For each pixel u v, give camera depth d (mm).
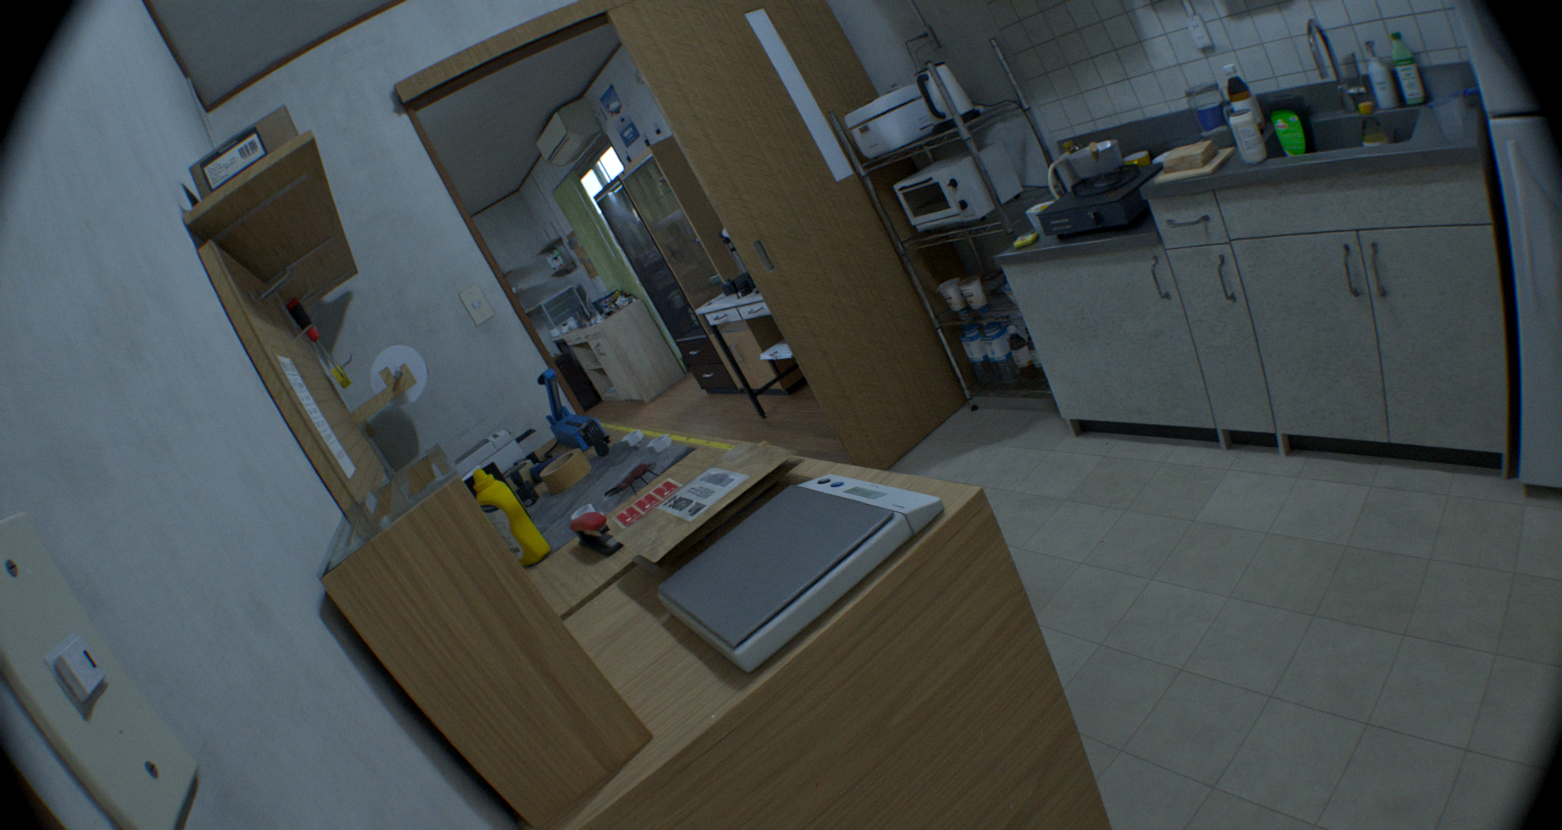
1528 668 745
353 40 1841
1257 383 1631
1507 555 951
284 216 1004
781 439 3797
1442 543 1111
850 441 2789
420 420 2100
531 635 598
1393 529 1244
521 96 4025
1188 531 1686
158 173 661
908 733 750
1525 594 853
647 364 6190
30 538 156
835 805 712
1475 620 916
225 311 774
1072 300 2022
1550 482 920
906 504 760
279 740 294
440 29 1980
